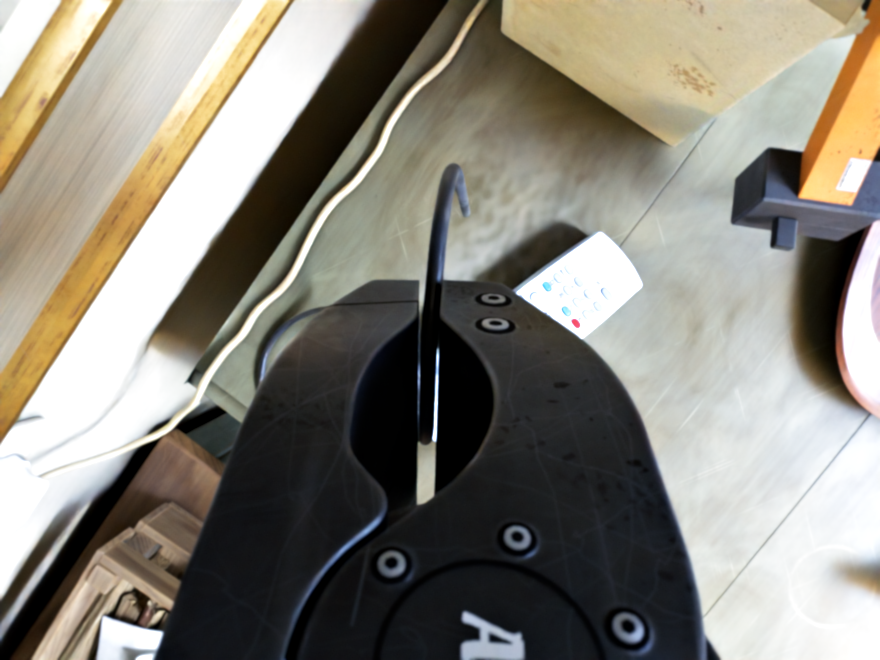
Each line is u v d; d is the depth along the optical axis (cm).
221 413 91.6
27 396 29.1
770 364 43.9
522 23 40.0
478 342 11.7
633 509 8.3
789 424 44.0
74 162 25.0
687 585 7.3
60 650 58.4
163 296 48.8
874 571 44.3
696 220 43.6
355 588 7.2
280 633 6.7
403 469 14.5
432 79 44.2
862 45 29.2
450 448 14.0
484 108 44.1
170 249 44.8
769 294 43.5
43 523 57.1
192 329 59.1
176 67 25.7
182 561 64.8
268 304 45.7
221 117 39.4
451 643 6.7
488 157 44.3
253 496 8.3
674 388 44.4
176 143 27.1
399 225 45.0
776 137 42.8
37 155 23.4
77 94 23.2
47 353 28.5
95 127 24.8
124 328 46.4
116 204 27.0
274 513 8.0
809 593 44.7
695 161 43.3
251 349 46.4
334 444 9.1
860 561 44.3
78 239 26.9
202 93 26.7
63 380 43.3
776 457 44.2
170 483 65.9
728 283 43.7
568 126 43.8
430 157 44.6
